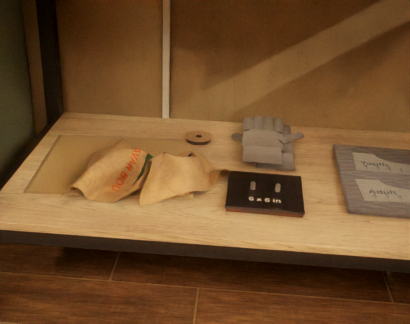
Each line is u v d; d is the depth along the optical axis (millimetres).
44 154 1282
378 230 1042
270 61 1469
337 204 1122
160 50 1480
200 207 1095
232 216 1069
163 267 1278
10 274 1238
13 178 1176
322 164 1281
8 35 1370
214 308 1160
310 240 1005
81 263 1281
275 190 1132
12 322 1106
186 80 1510
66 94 1557
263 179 1178
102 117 1492
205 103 1535
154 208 1086
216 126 1461
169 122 1476
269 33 1437
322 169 1259
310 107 1515
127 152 1182
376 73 1459
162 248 1024
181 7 1426
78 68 1521
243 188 1140
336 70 1465
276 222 1055
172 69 1500
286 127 1436
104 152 1174
